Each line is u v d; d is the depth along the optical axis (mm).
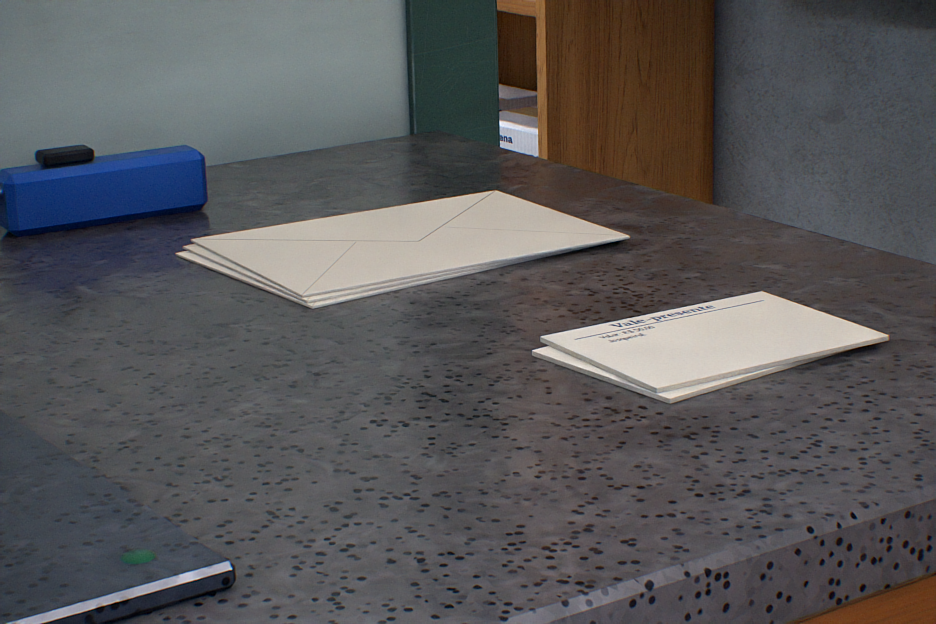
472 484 614
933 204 2594
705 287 820
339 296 815
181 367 735
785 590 573
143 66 1068
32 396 708
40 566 542
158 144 1082
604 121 2815
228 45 1093
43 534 564
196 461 640
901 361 719
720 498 597
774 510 587
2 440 640
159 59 1072
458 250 872
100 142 1063
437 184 1018
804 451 634
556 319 781
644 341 736
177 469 633
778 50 2787
